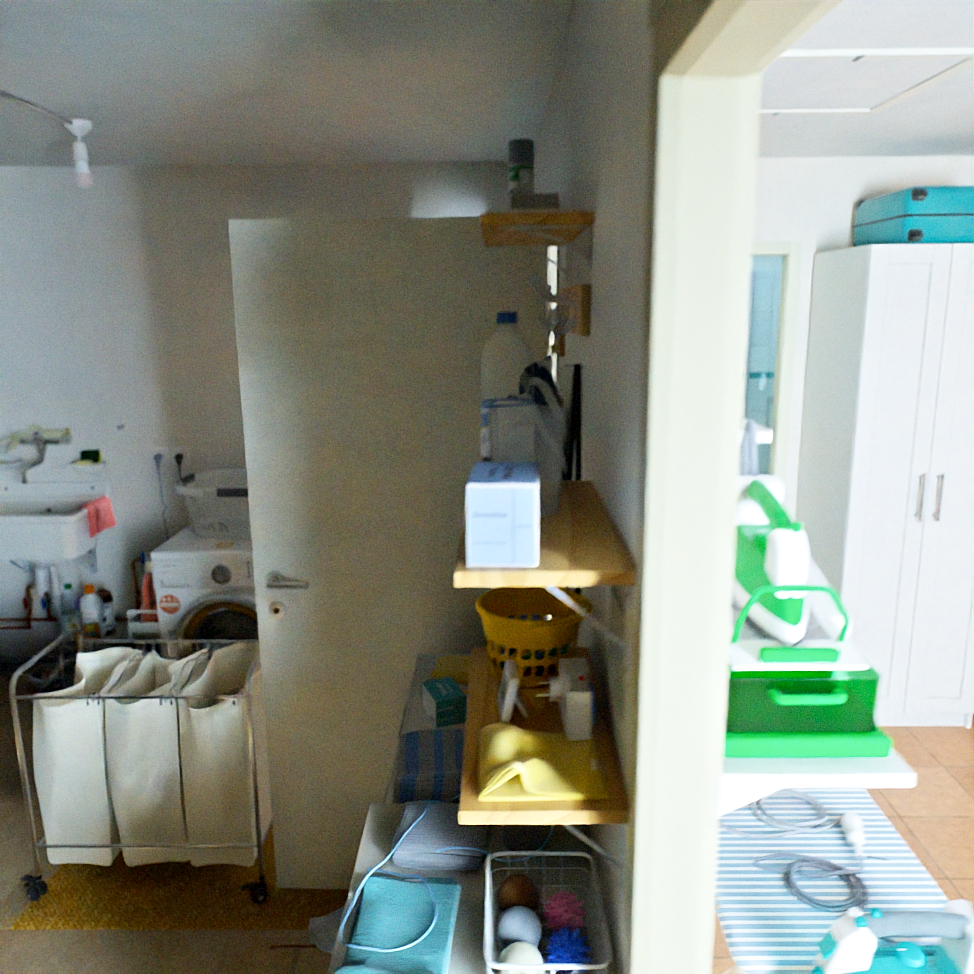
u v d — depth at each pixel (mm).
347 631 2455
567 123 1888
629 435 1029
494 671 1375
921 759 3370
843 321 3428
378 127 2952
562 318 1841
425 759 1781
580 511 1227
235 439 3960
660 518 859
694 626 882
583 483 1416
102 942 2441
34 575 4116
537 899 1261
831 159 3666
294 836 2609
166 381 3904
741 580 1151
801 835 1508
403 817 1478
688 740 910
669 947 967
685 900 953
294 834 2607
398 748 1872
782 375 3860
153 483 4010
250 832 2602
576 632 1359
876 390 3283
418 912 1272
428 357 2274
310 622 2453
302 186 3712
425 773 1725
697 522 858
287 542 2403
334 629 2455
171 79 2301
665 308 814
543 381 1838
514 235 1615
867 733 1048
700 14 619
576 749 1146
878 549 3431
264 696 2510
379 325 2261
